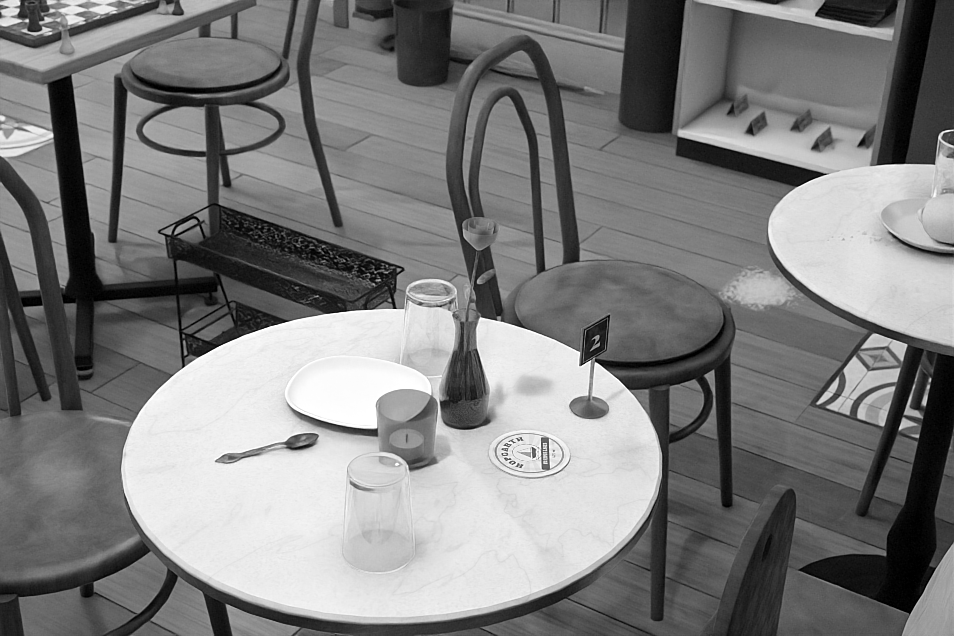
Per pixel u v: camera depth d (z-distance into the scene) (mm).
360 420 1631
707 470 2844
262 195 3900
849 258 2032
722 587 2536
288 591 1381
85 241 3206
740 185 4047
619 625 2442
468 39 4881
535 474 1555
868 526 2701
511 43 2358
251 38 5021
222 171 3904
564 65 4715
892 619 1785
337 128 4328
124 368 3111
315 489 1524
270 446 1579
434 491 1527
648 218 3843
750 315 3395
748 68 4290
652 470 1571
